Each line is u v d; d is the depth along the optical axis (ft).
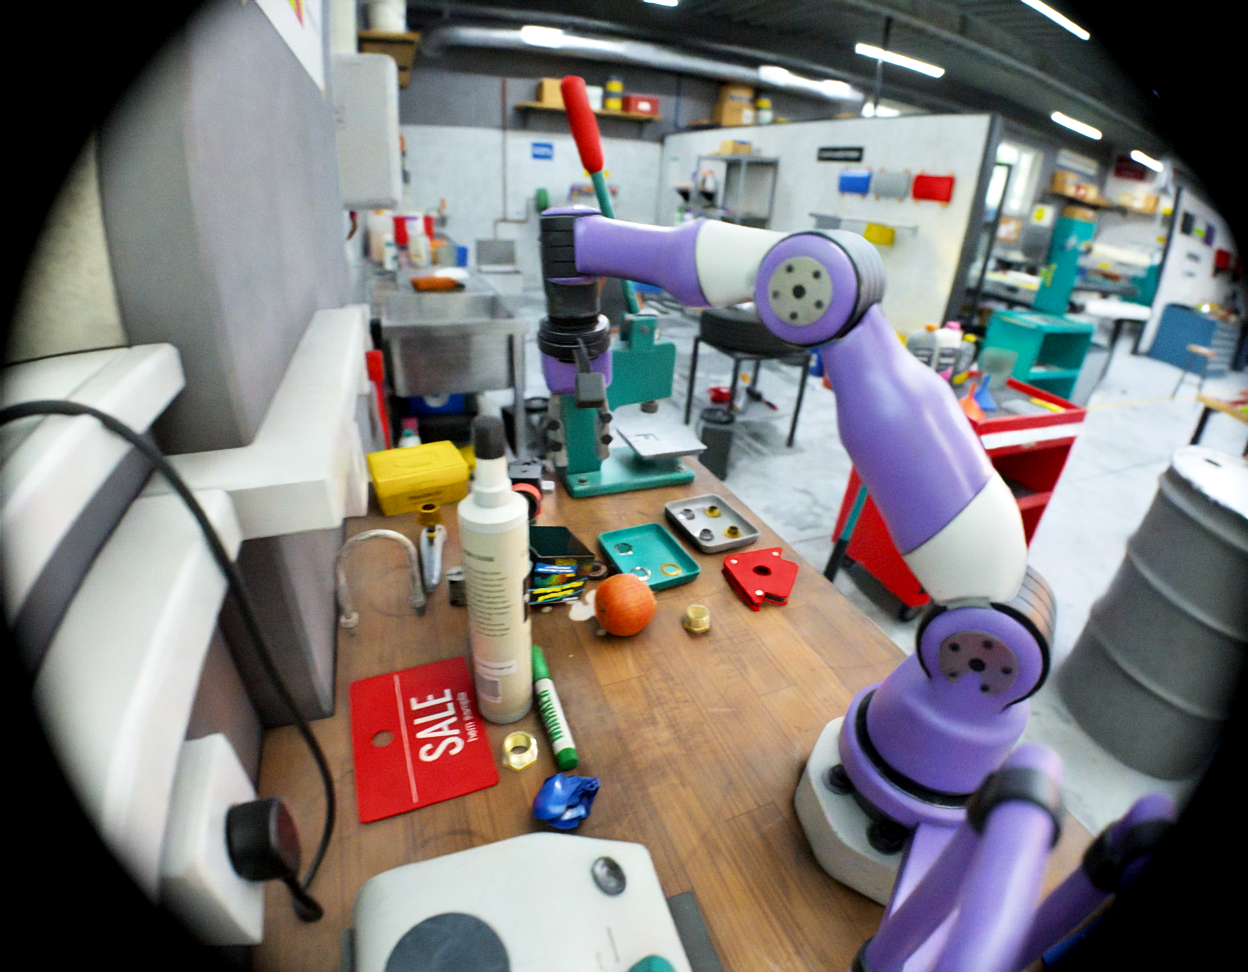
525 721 1.616
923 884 0.668
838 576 7.549
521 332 6.909
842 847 1.200
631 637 1.954
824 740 1.440
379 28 11.237
